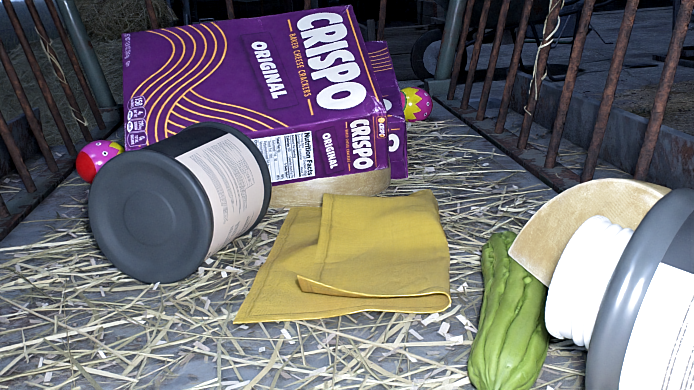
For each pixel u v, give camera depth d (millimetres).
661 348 276
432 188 767
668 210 294
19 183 1057
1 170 1094
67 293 566
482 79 5325
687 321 272
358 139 704
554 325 323
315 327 473
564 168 804
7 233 742
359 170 725
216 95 704
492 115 1287
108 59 2960
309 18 781
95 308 527
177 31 772
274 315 490
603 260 311
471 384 404
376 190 751
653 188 390
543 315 417
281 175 712
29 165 1166
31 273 608
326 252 584
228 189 569
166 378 433
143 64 731
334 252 585
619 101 4170
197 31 771
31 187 864
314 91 707
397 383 406
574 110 1036
